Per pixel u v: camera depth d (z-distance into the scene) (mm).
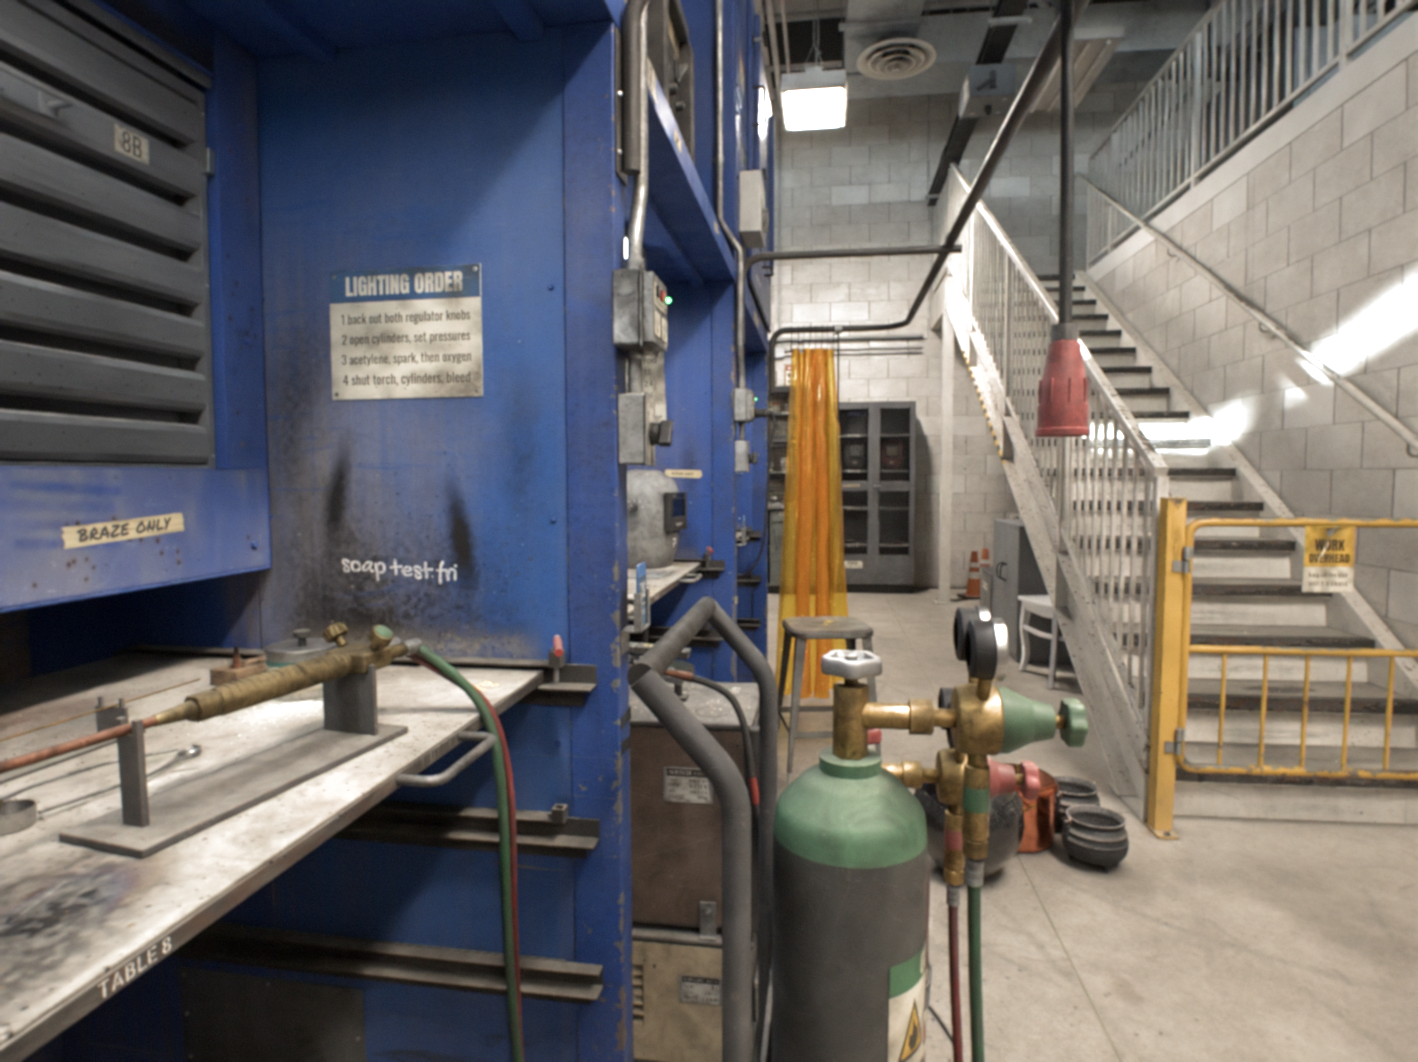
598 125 1079
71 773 681
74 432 887
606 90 1074
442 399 1143
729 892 642
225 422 1100
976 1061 707
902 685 4464
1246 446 4219
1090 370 3259
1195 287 4810
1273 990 1762
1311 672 3158
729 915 644
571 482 1117
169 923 478
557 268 1104
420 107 1119
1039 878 2294
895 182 8138
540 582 1138
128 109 960
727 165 2488
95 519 898
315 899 1230
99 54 907
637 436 1102
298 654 965
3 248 806
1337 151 3425
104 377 925
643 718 1334
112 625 1254
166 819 609
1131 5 6327
